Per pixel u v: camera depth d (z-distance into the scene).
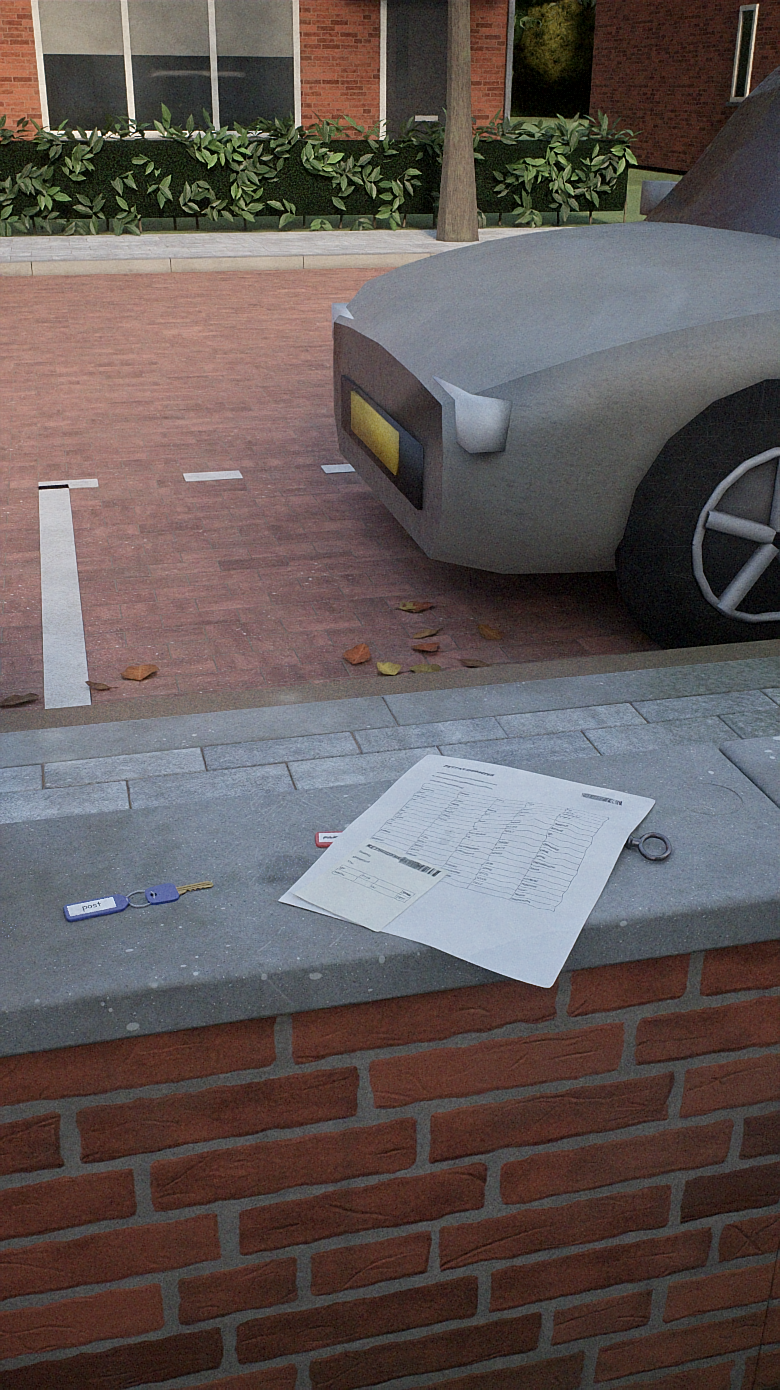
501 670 2.895
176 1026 0.911
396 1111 1.021
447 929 0.951
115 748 2.532
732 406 2.890
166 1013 0.905
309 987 0.925
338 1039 0.977
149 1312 1.045
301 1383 1.123
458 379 3.042
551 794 1.129
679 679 2.847
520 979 0.912
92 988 0.888
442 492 3.069
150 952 0.924
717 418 2.893
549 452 2.898
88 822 1.086
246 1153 1.001
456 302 3.458
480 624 3.325
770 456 2.942
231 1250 1.039
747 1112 1.118
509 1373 1.185
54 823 1.084
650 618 3.064
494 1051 1.020
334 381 4.137
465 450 2.991
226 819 1.092
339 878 1.008
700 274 3.211
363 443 3.769
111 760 2.487
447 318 3.361
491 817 1.088
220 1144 0.991
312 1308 1.089
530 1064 1.034
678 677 2.856
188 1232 1.020
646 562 3.000
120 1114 0.956
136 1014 0.899
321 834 1.065
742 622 3.131
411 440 3.248
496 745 2.555
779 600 3.121
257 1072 0.971
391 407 3.459
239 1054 0.960
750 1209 1.172
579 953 0.973
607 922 0.968
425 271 3.957
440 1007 0.988
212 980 0.904
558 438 2.885
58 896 0.987
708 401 2.892
